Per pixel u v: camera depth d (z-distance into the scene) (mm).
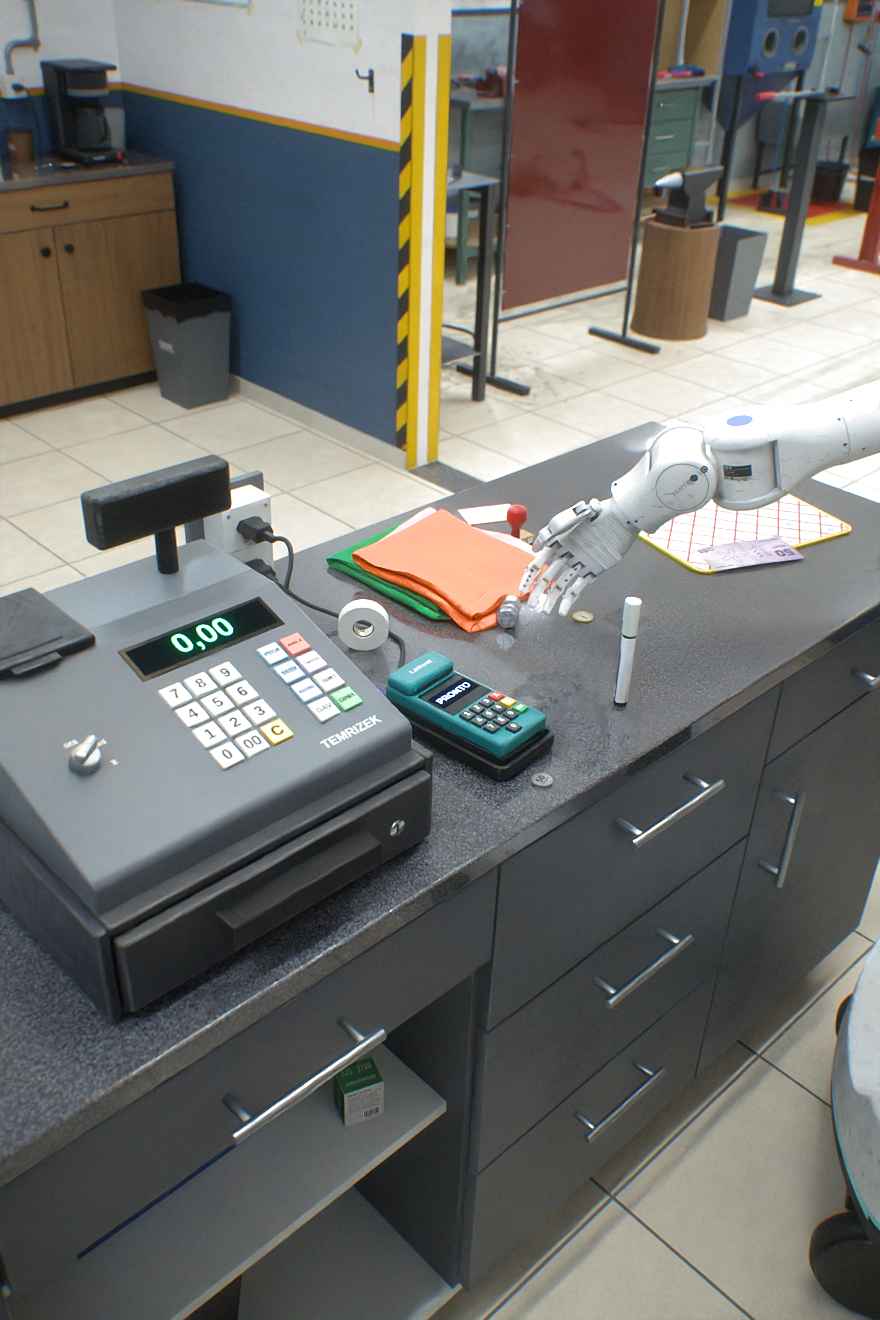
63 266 4396
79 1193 955
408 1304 1612
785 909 1898
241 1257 1275
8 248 4227
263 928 999
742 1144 1964
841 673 1645
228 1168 1364
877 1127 1582
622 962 1528
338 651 1163
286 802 1039
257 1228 1304
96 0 4496
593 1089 1640
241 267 4539
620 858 1397
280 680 1118
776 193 8769
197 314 4502
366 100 3745
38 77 4464
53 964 1032
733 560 1712
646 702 1406
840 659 1621
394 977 1154
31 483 4058
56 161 4457
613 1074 1670
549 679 1441
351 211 3978
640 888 1472
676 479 1354
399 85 3621
